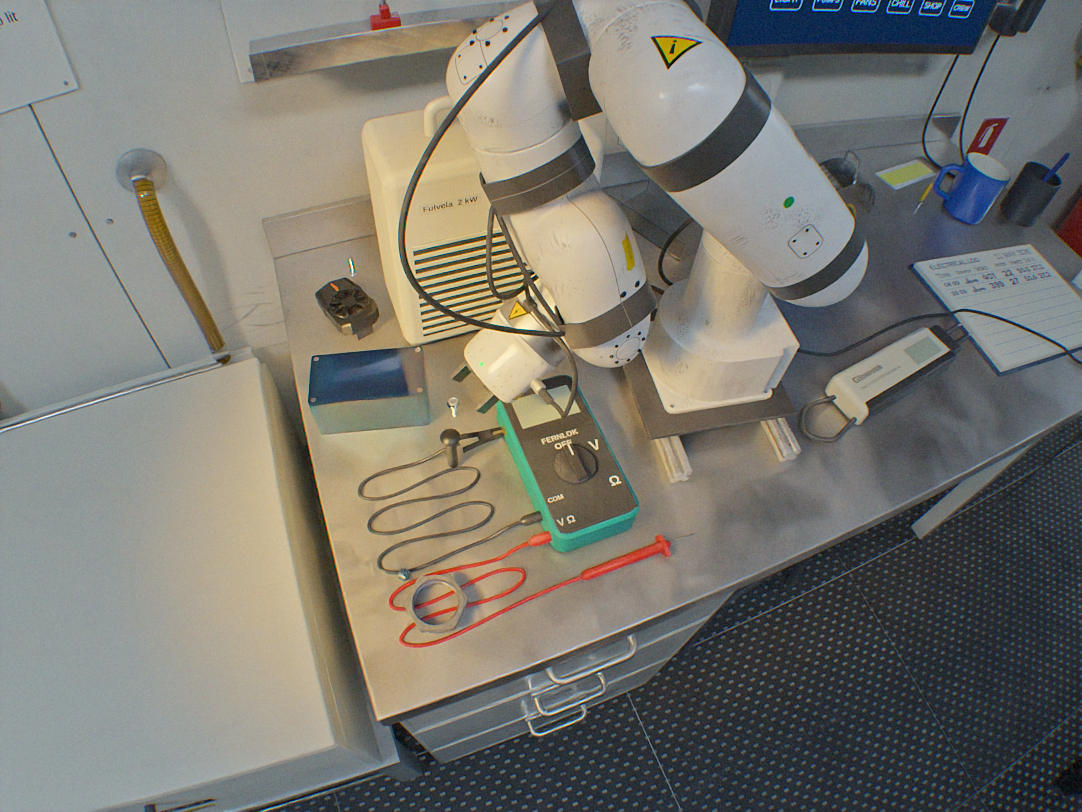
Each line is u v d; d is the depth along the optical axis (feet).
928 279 2.869
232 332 3.058
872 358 2.422
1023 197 3.188
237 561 2.391
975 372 2.574
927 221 3.216
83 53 1.792
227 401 2.833
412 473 2.136
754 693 4.145
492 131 1.313
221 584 2.330
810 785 3.781
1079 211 5.107
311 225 2.663
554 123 1.329
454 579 1.929
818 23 2.421
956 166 3.095
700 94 1.006
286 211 2.660
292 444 3.408
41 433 2.655
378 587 1.896
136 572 2.321
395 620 1.840
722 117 1.032
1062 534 4.962
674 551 2.024
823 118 3.415
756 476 2.206
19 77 1.727
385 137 1.910
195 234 2.553
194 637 2.198
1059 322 2.769
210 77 2.072
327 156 2.534
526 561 1.978
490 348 1.914
